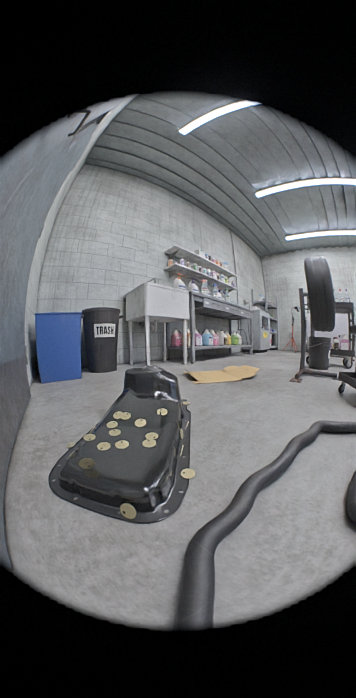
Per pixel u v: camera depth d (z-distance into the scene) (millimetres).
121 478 233
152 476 248
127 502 205
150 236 2085
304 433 353
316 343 1424
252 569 75
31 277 848
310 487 202
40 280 1266
